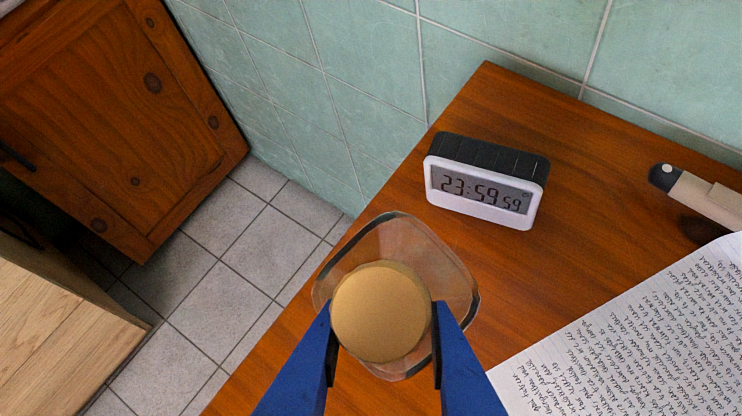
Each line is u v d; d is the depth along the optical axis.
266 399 0.143
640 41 0.433
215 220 1.431
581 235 0.461
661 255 0.443
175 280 1.359
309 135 1.094
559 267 0.449
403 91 0.728
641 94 0.476
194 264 1.375
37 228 1.381
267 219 1.413
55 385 1.032
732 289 0.422
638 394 0.394
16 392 0.956
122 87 1.026
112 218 1.157
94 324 1.041
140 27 0.994
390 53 0.675
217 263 1.368
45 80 0.894
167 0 0.993
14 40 0.824
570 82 0.520
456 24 0.556
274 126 1.187
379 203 0.500
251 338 1.262
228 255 1.376
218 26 0.942
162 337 1.289
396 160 0.923
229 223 1.422
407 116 0.776
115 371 1.262
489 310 0.439
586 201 0.476
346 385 0.424
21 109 0.884
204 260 1.377
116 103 1.032
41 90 0.896
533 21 0.488
